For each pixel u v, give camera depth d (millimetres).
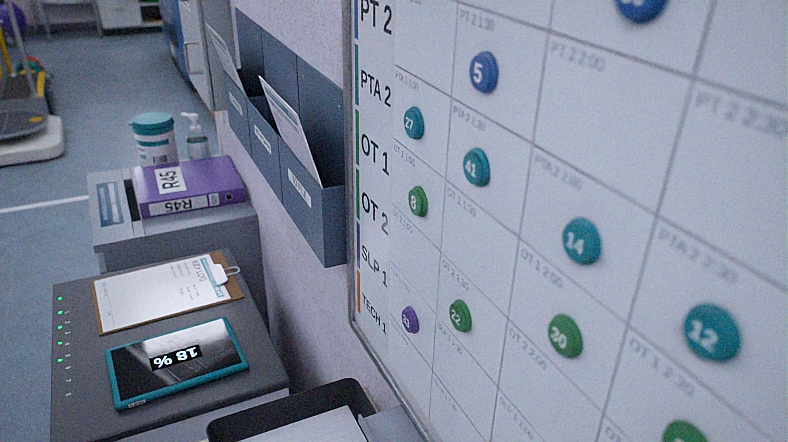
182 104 5465
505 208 563
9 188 3948
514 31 500
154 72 6329
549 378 552
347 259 1017
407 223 773
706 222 368
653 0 361
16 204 3761
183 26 1799
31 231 3483
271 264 1728
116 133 4822
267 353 1284
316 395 1043
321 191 963
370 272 945
